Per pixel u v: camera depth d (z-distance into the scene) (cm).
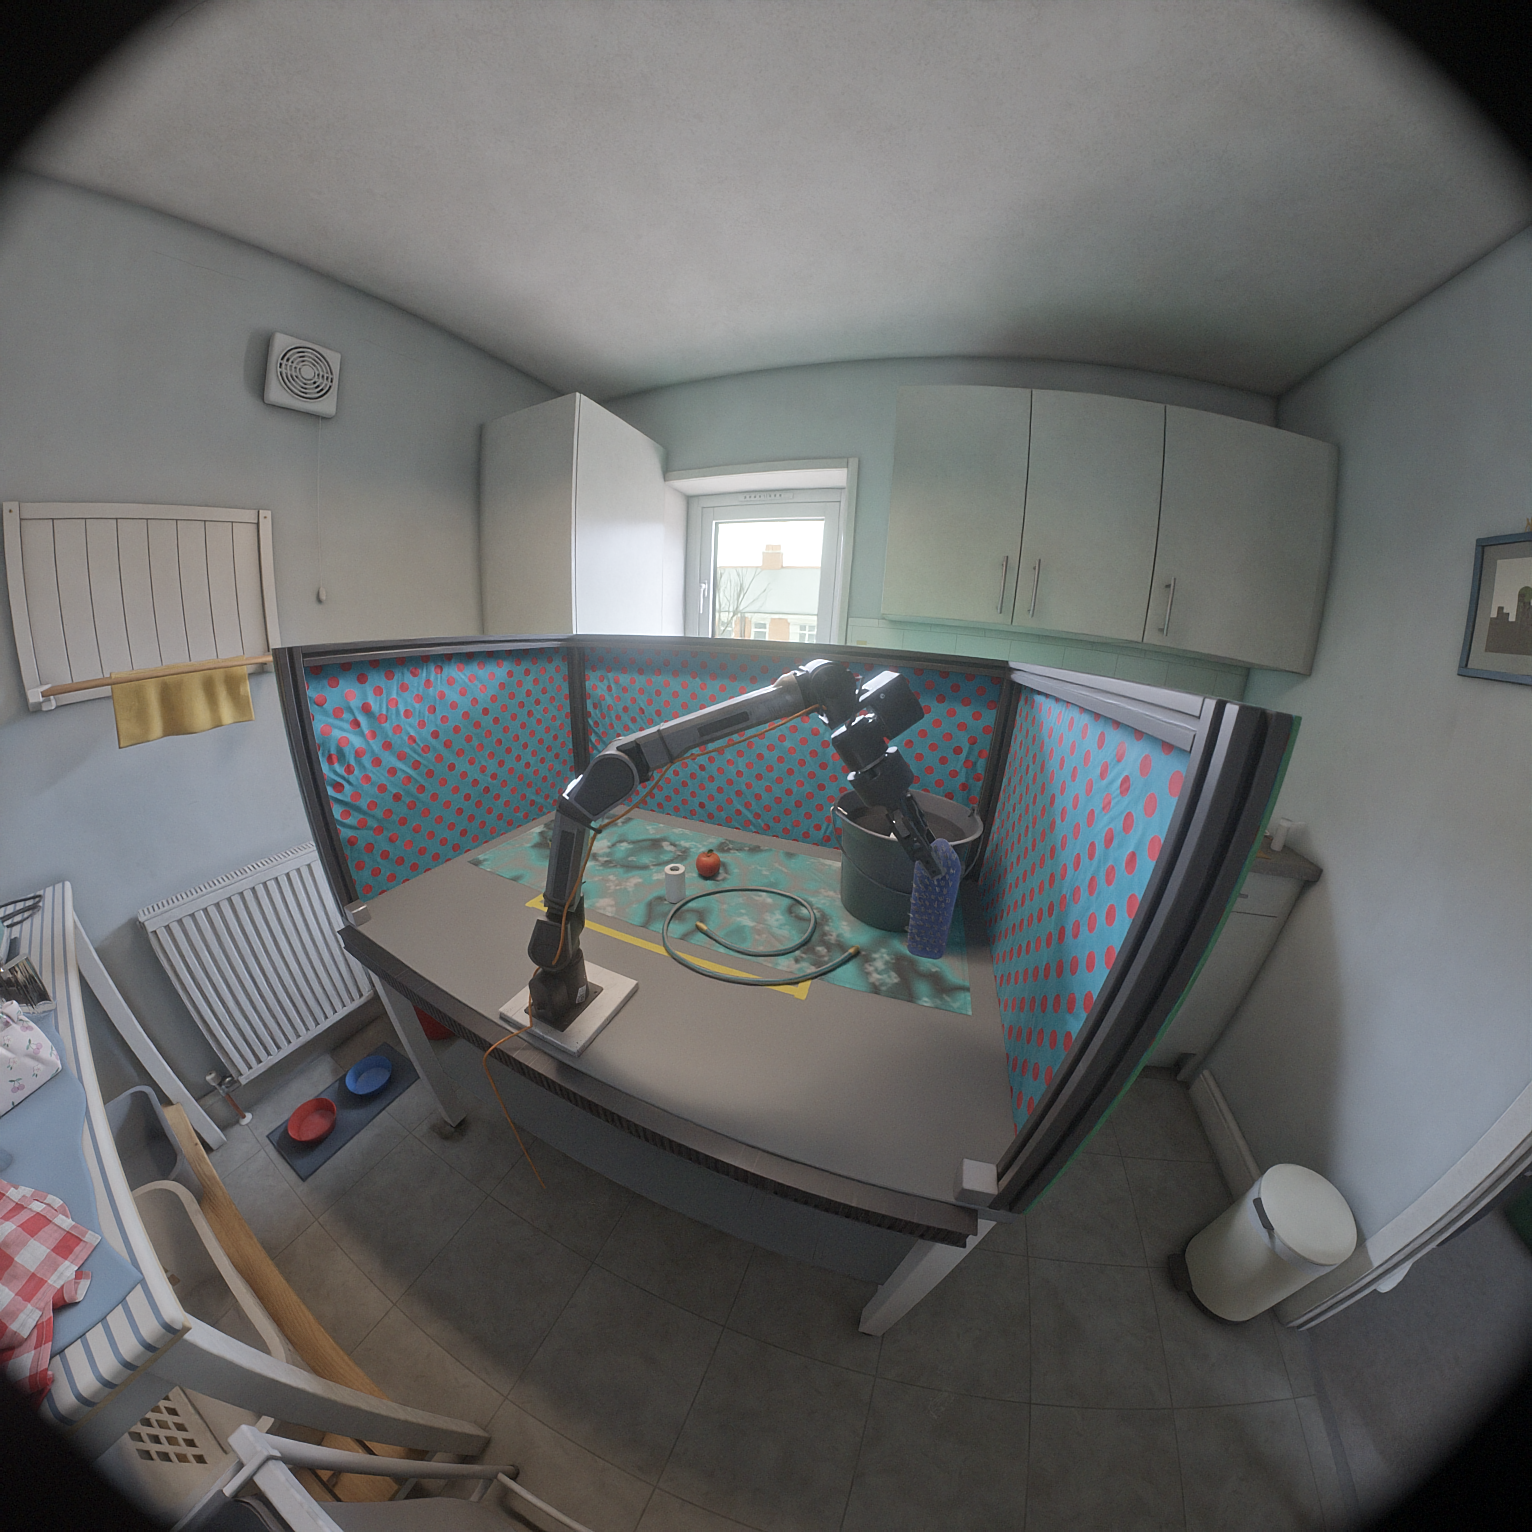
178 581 62.8
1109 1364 45.5
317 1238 57.9
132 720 47.1
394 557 117.5
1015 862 75.9
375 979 78.8
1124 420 92.3
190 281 38.7
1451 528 41.4
